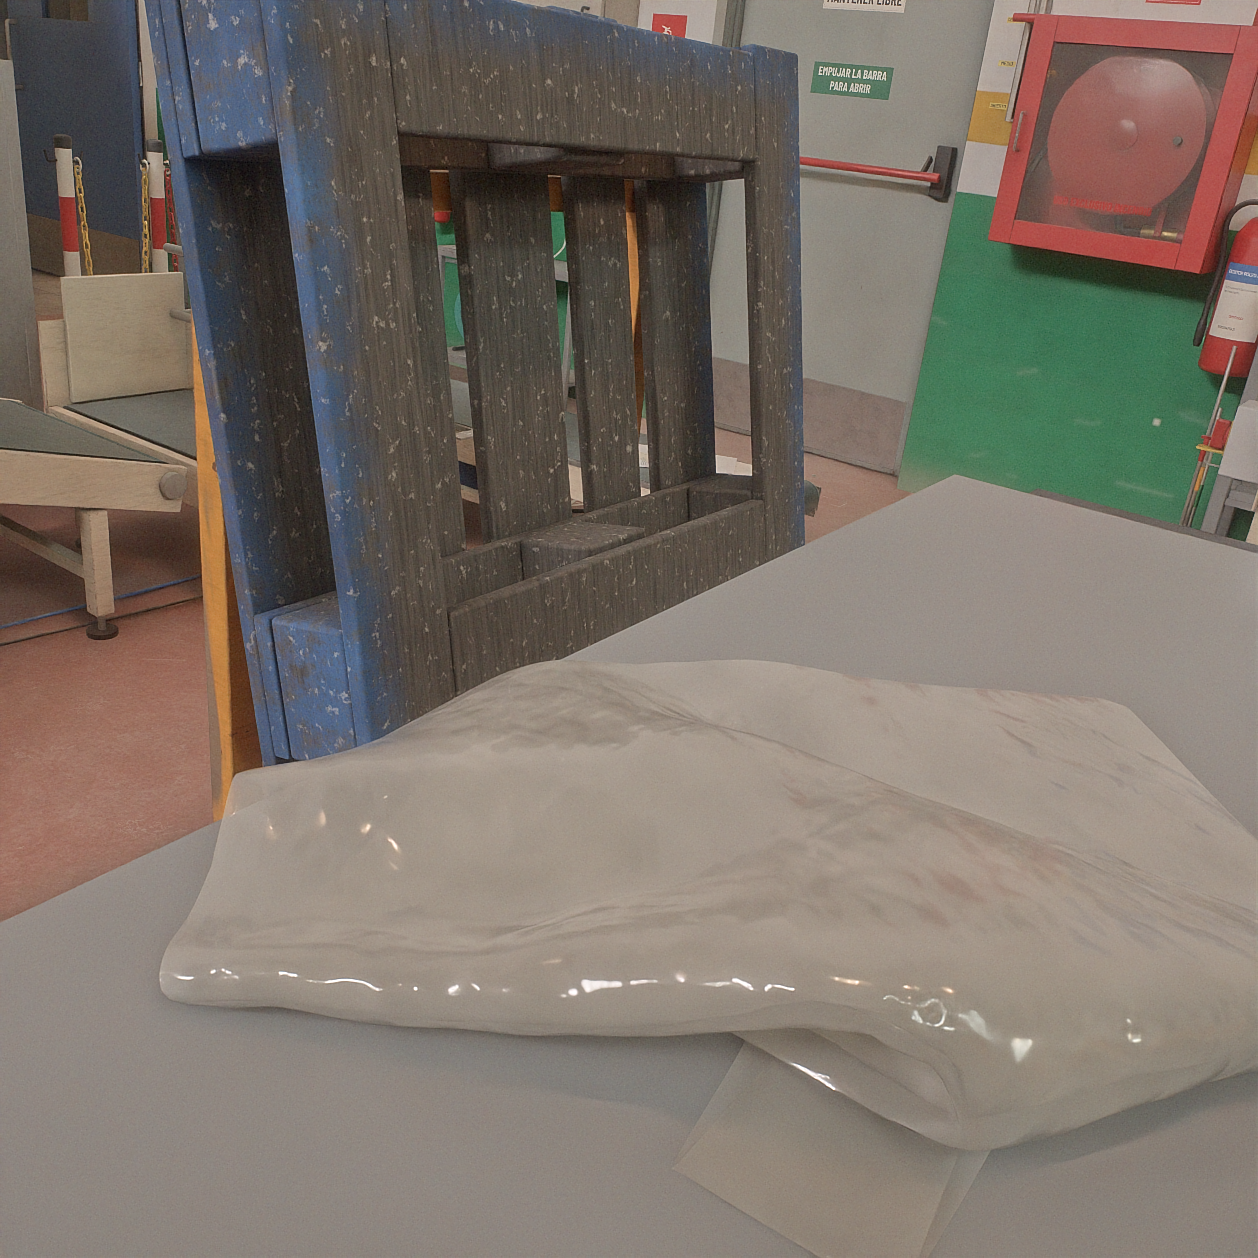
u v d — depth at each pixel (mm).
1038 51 3331
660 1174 249
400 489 1012
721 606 547
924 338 4102
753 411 1500
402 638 1036
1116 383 3652
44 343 2759
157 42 941
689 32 4175
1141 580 647
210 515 1154
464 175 1217
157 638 2482
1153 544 713
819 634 529
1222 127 3118
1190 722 485
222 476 1044
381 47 935
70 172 3086
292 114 877
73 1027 269
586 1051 280
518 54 1060
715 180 1535
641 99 1212
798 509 1601
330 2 891
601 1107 264
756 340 1470
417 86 970
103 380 2893
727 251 4460
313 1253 224
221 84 913
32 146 6051
